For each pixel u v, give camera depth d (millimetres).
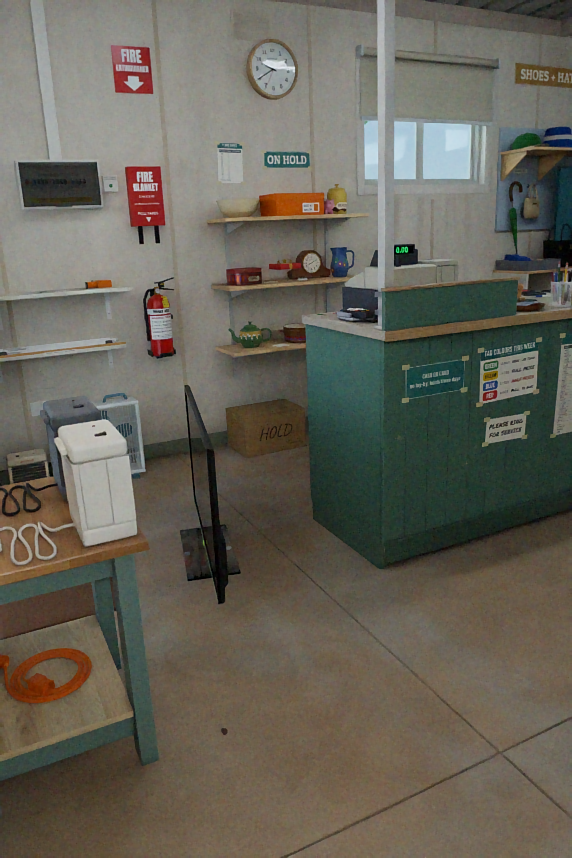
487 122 4283
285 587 2387
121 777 1569
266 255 3858
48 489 1739
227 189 3658
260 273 3629
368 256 4165
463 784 1505
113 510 1403
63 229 3334
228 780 1548
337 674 1905
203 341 3817
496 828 1389
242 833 1407
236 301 3846
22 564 1332
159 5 3270
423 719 1713
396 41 3885
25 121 3138
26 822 1454
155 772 1580
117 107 3303
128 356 3644
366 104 3882
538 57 4367
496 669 1892
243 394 4016
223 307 3820
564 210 4554
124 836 1411
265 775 1558
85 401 1706
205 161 3566
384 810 1457
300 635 2098
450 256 4449
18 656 1774
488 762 1564
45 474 3308
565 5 4096
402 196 4167
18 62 3064
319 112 3784
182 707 1798
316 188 3893
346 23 3722
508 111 4367
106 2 3163
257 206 3532
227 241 3720
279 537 2781
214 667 1961
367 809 1452
